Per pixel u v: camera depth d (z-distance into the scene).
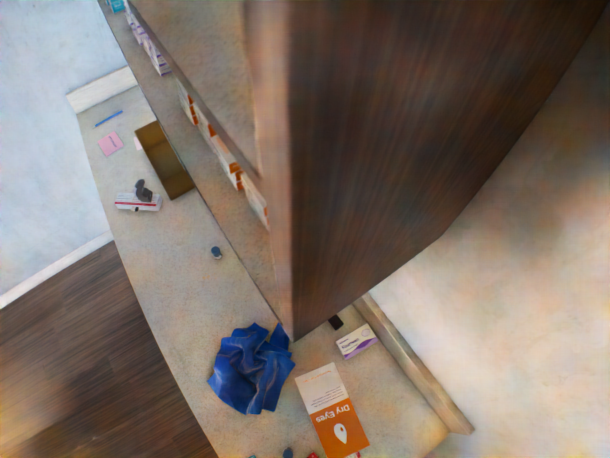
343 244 0.164
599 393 0.276
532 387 0.384
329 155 0.090
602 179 0.202
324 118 0.075
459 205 0.312
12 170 1.116
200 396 0.701
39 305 1.608
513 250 0.321
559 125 0.216
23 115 0.999
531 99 0.181
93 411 1.368
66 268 1.738
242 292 0.834
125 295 1.690
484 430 0.568
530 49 0.117
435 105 0.105
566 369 0.314
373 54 0.067
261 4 0.052
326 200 0.111
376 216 0.162
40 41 0.856
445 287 0.470
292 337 0.312
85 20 0.915
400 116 0.097
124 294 1.692
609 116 0.176
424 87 0.091
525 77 0.141
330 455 0.628
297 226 0.113
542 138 0.235
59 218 1.478
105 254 1.802
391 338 0.709
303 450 0.655
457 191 0.248
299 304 0.210
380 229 0.187
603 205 0.210
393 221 0.192
